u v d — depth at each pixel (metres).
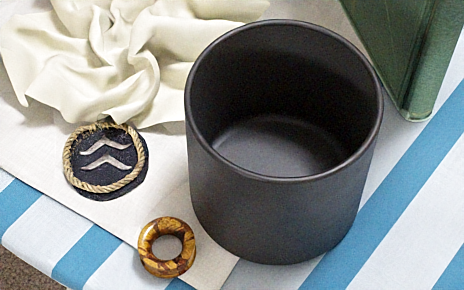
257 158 0.433
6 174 0.441
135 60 0.449
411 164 0.444
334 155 0.435
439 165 0.443
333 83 0.408
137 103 0.439
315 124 0.442
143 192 0.434
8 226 0.425
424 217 0.427
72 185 0.435
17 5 0.503
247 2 0.458
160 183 0.436
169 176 0.438
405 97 0.451
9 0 0.505
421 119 0.457
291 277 0.409
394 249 0.417
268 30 0.391
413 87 0.437
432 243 0.419
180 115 0.447
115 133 0.450
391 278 0.409
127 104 0.452
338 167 0.346
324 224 0.382
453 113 0.461
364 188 0.436
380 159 0.445
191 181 0.400
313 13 0.498
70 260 0.415
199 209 0.406
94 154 0.443
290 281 0.408
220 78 0.403
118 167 0.438
